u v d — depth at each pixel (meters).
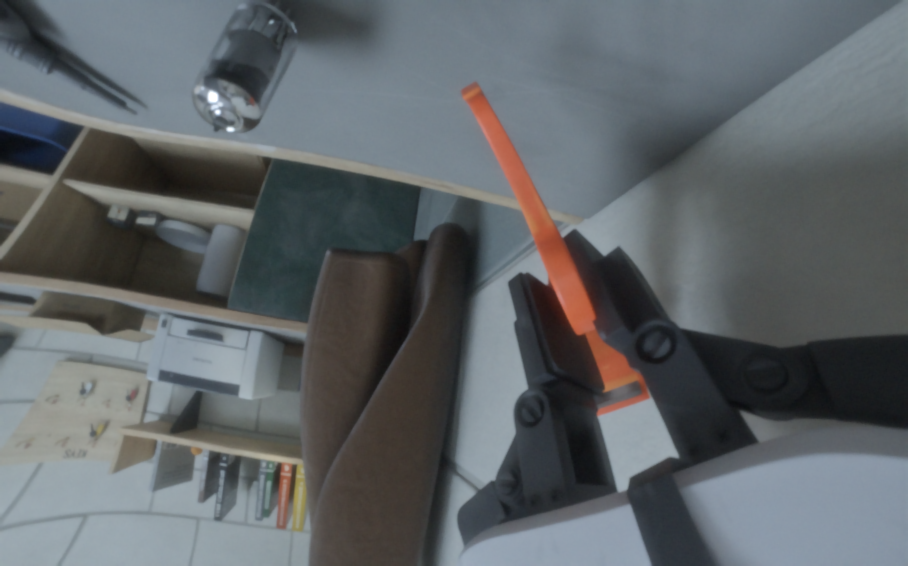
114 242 1.238
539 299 0.103
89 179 1.064
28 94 0.129
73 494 1.139
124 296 0.929
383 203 1.273
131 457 1.101
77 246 1.063
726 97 0.101
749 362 0.053
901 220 0.071
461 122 0.137
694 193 0.131
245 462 1.365
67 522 1.118
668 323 0.065
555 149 0.147
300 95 0.126
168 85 0.117
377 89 0.123
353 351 0.372
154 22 0.093
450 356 0.404
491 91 0.120
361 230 1.222
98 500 1.152
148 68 0.109
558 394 0.086
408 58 0.108
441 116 0.135
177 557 1.176
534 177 0.169
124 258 1.318
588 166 0.155
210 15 0.090
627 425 0.150
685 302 0.131
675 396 0.058
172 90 0.120
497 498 0.088
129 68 0.110
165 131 0.147
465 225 0.532
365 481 0.322
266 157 1.364
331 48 0.104
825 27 0.080
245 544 1.266
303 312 1.096
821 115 0.087
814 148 0.087
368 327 0.376
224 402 1.405
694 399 0.055
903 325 0.068
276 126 0.144
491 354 0.338
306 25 0.095
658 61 0.094
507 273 0.332
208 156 1.273
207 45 0.100
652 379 0.063
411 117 0.137
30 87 0.126
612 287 0.086
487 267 0.397
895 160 0.074
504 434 0.277
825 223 0.082
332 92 0.124
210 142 0.155
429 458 0.363
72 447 1.155
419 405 0.354
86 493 1.148
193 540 1.208
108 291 0.916
